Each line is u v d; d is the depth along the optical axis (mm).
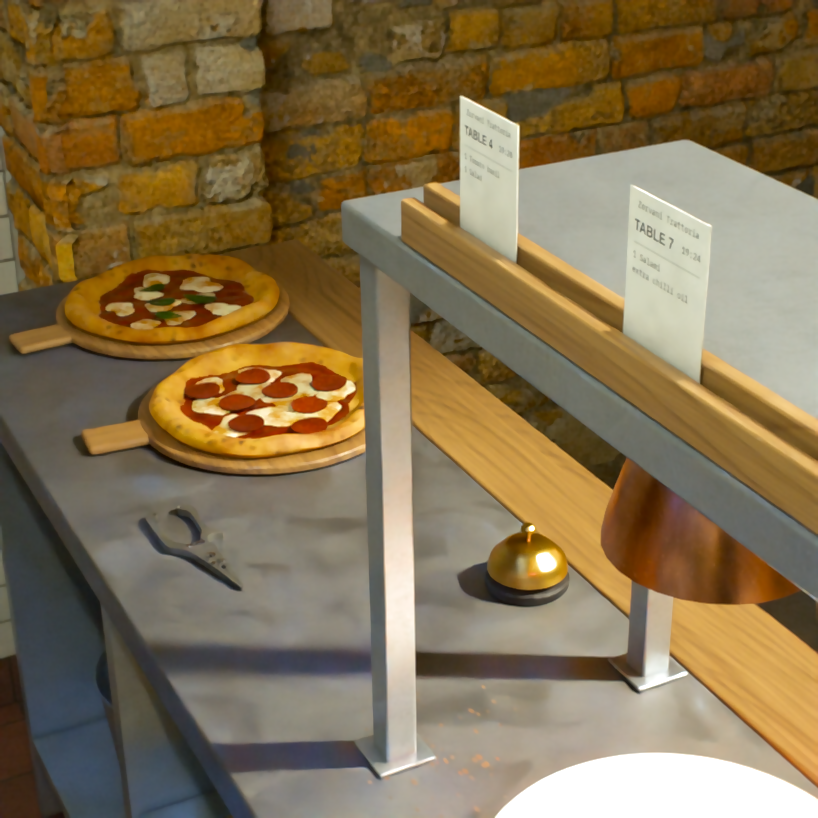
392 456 1337
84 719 2793
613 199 1260
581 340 987
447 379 2176
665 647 1578
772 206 1243
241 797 1444
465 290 1109
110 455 1999
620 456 3573
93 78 2404
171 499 1903
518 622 1675
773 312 1068
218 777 1496
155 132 2478
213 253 2609
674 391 908
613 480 3572
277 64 2871
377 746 1487
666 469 929
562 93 3154
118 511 1880
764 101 3397
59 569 2652
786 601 3408
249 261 2553
